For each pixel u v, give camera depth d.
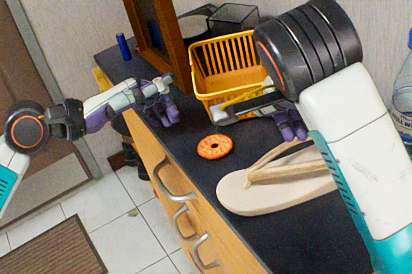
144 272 1.603
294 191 0.580
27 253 1.761
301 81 0.335
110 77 0.927
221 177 0.653
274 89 0.424
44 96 1.671
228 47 0.797
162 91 0.674
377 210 0.332
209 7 1.058
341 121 0.331
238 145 0.695
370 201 0.332
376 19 0.631
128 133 1.647
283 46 0.327
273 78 0.359
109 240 1.746
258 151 0.677
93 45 1.664
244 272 0.748
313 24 0.327
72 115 0.618
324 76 0.341
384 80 0.690
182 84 0.802
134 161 1.867
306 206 0.583
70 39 1.600
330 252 0.524
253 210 0.572
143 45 0.921
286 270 0.519
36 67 1.578
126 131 1.641
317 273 0.506
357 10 0.660
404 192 0.331
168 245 1.676
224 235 0.736
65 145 1.842
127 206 1.864
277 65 0.332
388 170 0.331
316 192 0.579
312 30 0.326
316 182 0.578
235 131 0.720
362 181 0.332
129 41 1.028
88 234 1.789
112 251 1.702
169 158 0.834
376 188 0.331
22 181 1.817
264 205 0.574
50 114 0.543
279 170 0.561
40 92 1.653
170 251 1.653
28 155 0.608
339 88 0.332
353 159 0.332
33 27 1.495
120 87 0.652
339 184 0.365
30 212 1.925
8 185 0.604
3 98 1.579
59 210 1.922
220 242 0.804
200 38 0.959
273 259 0.534
